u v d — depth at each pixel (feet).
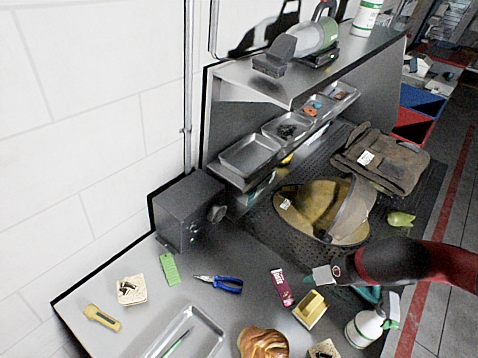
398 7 7.333
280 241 3.474
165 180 3.180
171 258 3.029
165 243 3.245
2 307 2.318
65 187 2.207
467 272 1.887
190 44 2.386
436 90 8.142
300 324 2.775
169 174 3.183
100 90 2.036
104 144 2.294
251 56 3.035
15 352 2.694
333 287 3.107
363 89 5.444
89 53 1.849
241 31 2.929
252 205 3.852
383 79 5.147
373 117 5.566
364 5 3.919
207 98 2.870
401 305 6.177
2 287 2.222
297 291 3.023
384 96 5.267
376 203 4.170
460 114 13.718
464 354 5.612
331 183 3.506
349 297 3.043
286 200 3.894
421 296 6.392
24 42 1.558
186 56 2.457
